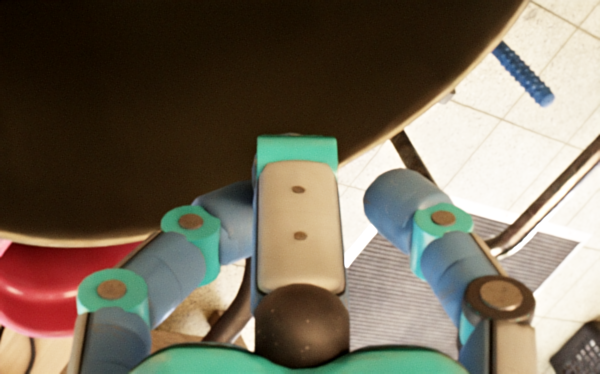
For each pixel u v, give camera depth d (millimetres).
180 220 237
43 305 735
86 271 759
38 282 741
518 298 210
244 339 2727
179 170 451
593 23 2501
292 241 172
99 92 480
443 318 3060
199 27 515
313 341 156
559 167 2826
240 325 529
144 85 488
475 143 2602
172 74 494
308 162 191
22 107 452
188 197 440
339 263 170
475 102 2502
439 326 3080
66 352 945
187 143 463
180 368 152
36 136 443
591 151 926
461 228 234
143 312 214
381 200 247
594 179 2940
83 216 420
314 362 156
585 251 3179
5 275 718
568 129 2732
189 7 525
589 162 926
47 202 417
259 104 475
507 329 202
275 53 492
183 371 152
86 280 218
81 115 465
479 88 2475
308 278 165
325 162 194
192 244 231
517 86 2530
